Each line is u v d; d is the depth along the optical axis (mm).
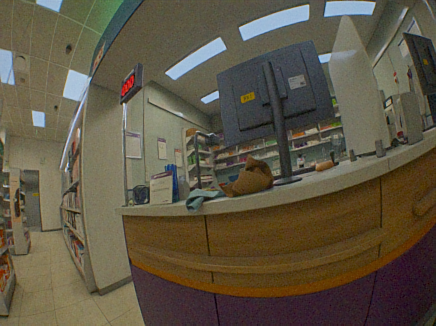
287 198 346
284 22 1753
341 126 2966
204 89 3387
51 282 894
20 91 1121
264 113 560
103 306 1007
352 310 243
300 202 378
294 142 3700
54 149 4132
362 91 327
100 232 1411
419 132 136
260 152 4135
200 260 475
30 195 3479
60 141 4379
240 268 393
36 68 1217
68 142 2629
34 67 1150
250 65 609
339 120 3081
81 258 1241
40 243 1908
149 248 622
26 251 1023
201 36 1450
